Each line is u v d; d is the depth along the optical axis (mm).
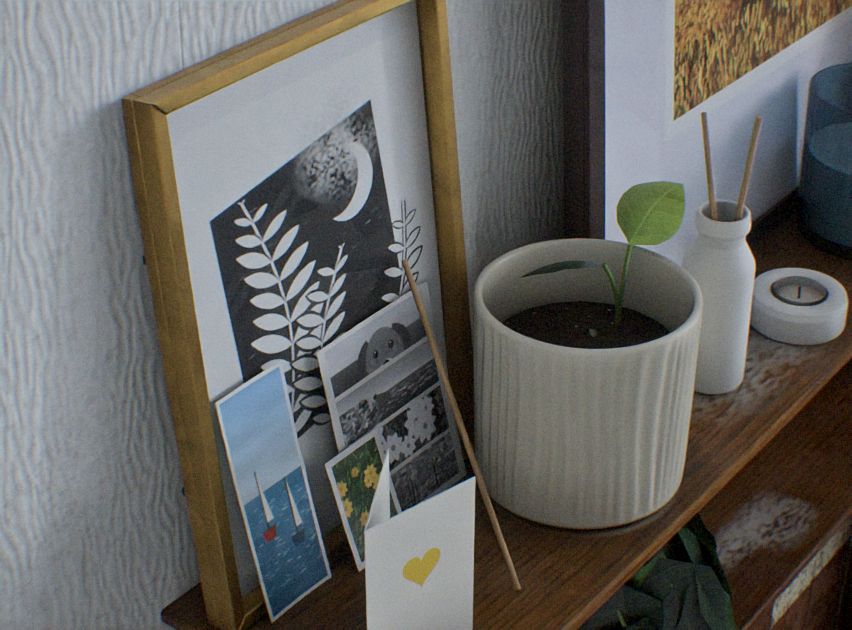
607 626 1129
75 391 860
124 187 844
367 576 881
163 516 948
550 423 1000
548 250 1080
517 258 1070
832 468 1524
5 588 860
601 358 970
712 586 1135
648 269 1072
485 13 1052
